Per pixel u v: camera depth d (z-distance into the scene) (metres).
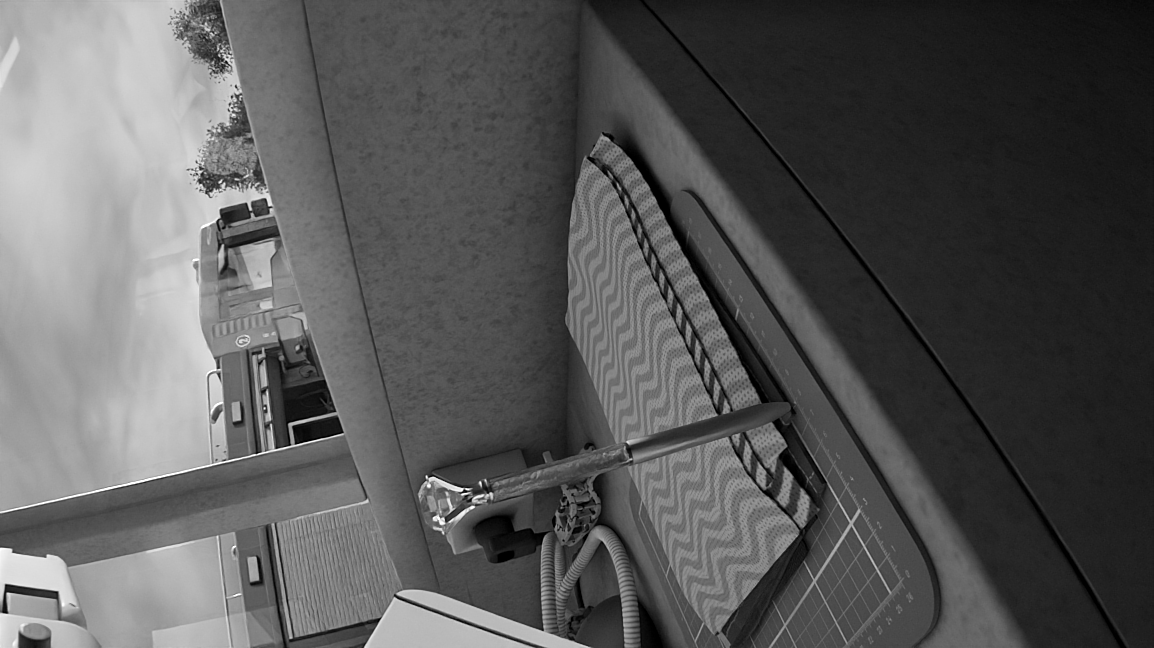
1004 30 0.450
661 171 0.383
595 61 0.435
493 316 0.619
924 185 0.332
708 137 0.347
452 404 0.683
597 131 0.461
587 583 0.830
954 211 0.322
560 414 0.747
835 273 0.293
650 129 0.383
